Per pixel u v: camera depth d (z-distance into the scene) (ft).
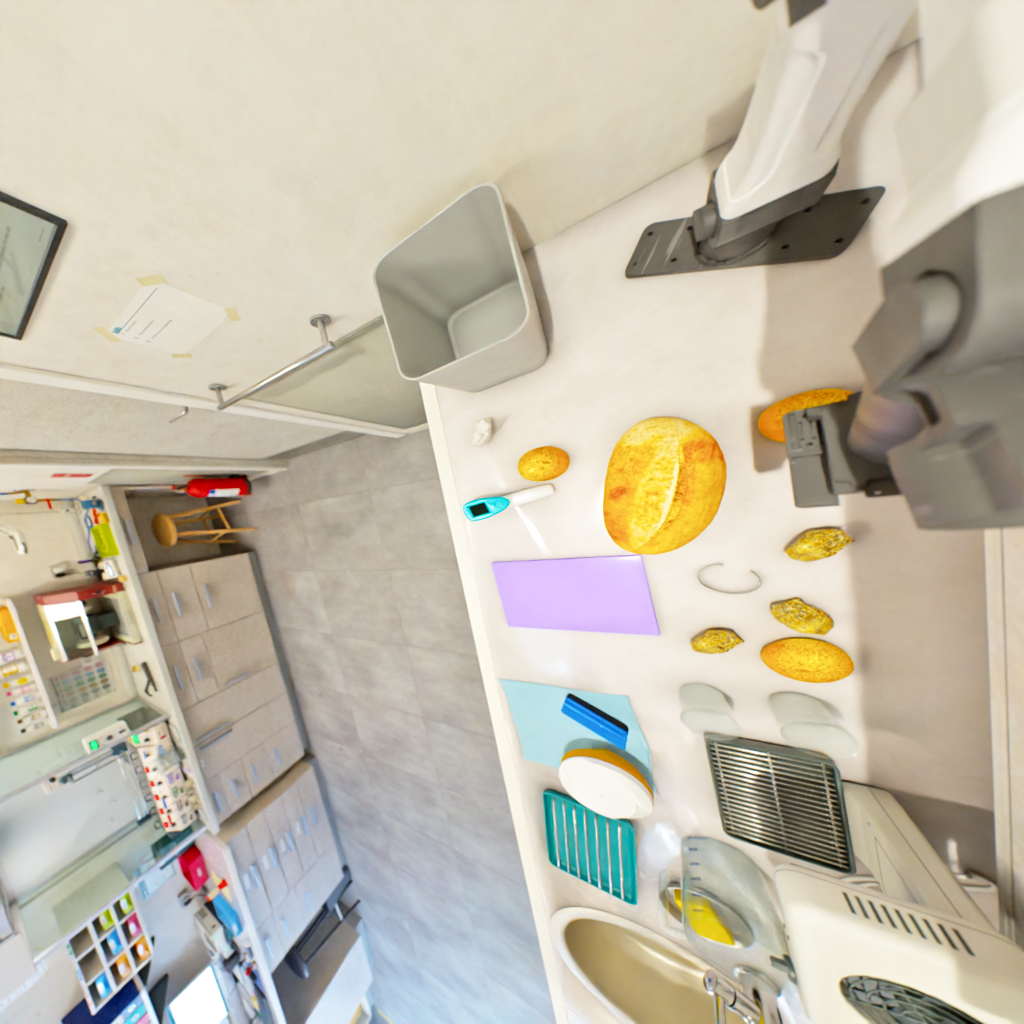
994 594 0.995
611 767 1.879
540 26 0.925
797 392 1.364
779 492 1.453
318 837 9.108
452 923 7.877
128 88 0.935
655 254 1.480
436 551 5.888
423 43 0.926
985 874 1.367
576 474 1.866
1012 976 0.862
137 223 1.332
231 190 1.253
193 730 7.269
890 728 1.424
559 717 2.229
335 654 8.108
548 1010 6.798
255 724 8.343
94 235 1.357
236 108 1.012
